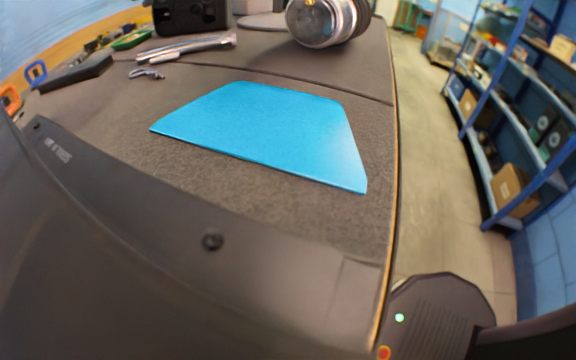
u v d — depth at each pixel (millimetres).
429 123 1623
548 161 597
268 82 185
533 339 206
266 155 124
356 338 55
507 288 732
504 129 1236
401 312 515
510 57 933
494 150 1145
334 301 63
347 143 136
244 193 109
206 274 62
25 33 172
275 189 112
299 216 103
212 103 155
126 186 80
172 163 118
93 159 88
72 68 196
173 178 111
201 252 67
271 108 154
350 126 152
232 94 165
